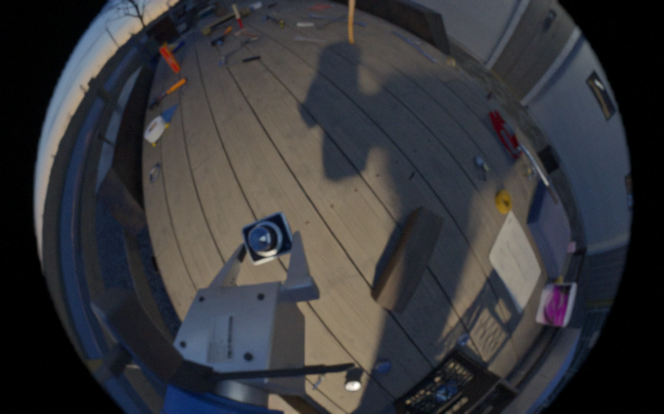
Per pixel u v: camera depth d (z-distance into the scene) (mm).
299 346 120
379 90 729
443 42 929
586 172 758
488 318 448
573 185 1119
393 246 549
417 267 444
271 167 629
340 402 384
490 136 667
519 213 557
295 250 206
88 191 419
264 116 698
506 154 641
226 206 594
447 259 529
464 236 552
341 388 407
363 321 485
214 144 669
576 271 778
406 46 866
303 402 370
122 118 551
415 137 656
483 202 579
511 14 643
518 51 1008
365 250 548
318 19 1004
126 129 595
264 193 603
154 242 553
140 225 654
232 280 193
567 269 425
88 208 399
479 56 1771
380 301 423
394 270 445
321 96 720
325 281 524
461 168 624
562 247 400
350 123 675
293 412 304
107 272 950
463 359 342
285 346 100
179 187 620
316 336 473
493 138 665
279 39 908
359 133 661
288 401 331
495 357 376
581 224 965
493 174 610
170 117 741
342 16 983
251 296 124
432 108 701
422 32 896
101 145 594
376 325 479
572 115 722
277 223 246
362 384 411
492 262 511
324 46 851
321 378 406
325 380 420
